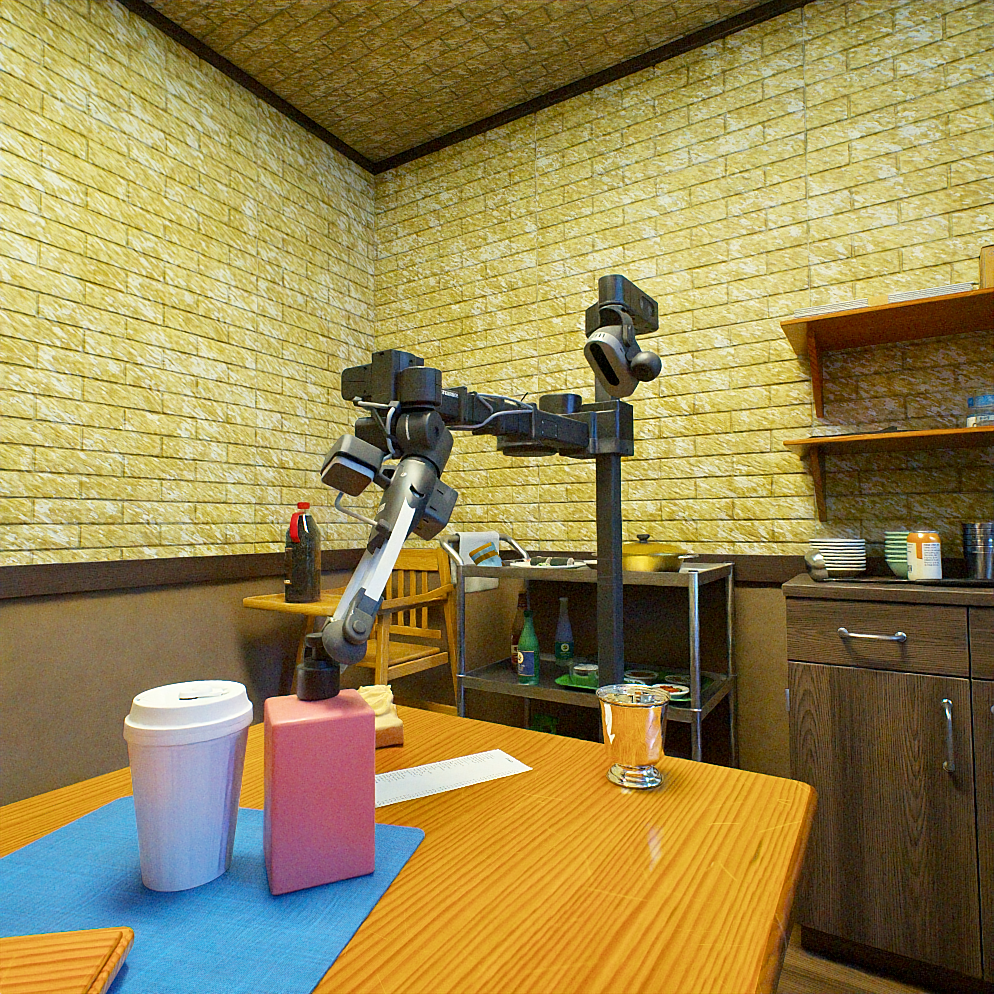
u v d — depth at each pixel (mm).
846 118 1822
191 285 2029
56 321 1700
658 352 2092
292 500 2349
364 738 493
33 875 496
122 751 1809
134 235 1879
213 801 481
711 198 2011
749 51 1964
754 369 1925
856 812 1402
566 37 2054
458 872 500
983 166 1647
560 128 2304
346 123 2484
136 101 1896
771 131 1922
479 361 2457
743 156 1963
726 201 1992
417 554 2364
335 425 2544
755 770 1887
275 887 462
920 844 1339
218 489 2090
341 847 482
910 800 1351
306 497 2406
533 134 2362
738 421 1945
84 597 1734
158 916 442
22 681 1606
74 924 434
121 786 670
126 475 1841
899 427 1725
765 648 1884
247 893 469
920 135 1722
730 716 1875
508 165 2416
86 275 1762
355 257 2668
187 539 1993
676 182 2071
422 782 671
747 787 657
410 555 2383
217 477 2089
